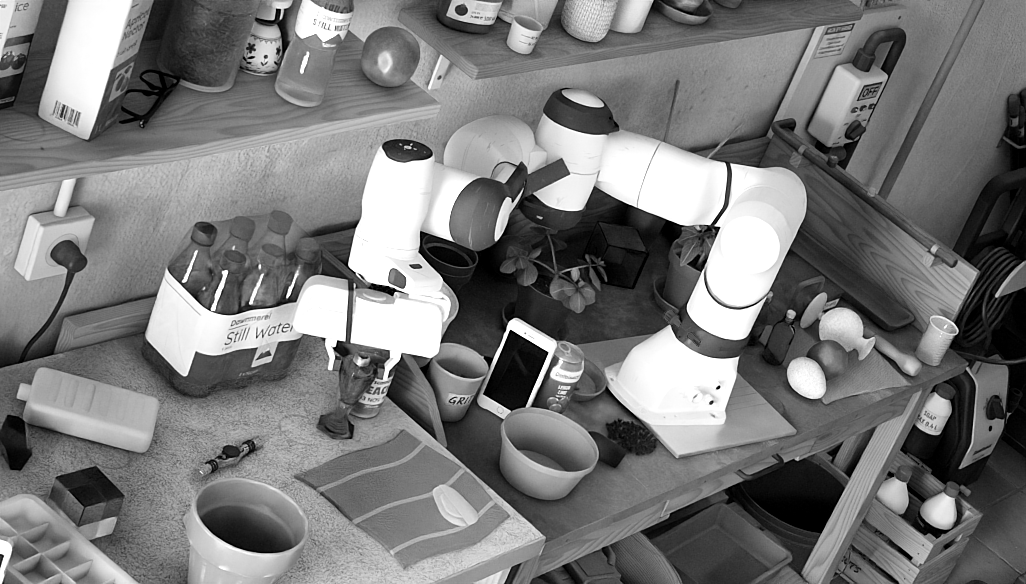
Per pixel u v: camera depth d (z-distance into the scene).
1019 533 5.528
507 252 3.538
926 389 4.201
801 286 4.016
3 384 2.910
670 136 4.093
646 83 3.908
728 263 3.461
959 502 5.099
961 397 5.222
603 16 3.350
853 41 4.399
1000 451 5.833
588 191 3.460
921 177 5.154
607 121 3.426
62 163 2.524
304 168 3.277
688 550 4.317
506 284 3.732
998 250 5.207
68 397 2.886
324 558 2.890
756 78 4.225
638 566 4.115
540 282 3.618
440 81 3.384
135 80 2.744
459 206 3.054
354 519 2.976
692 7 3.600
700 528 4.372
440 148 3.525
